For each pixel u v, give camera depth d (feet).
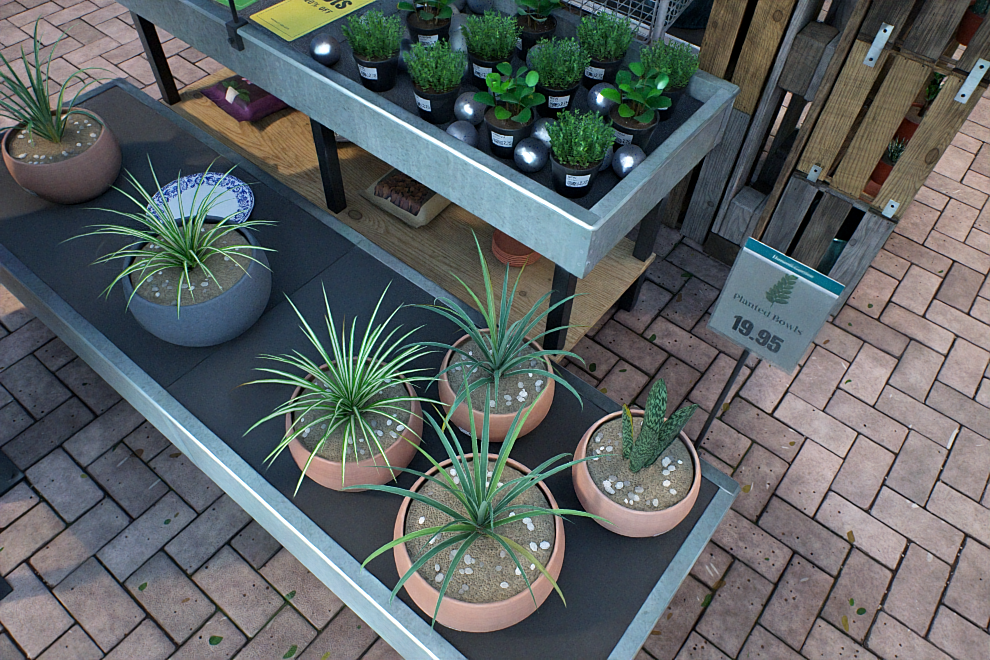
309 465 4.245
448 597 3.654
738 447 6.128
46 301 5.458
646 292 7.184
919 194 8.300
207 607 5.136
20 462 5.764
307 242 5.977
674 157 4.796
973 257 7.692
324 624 5.101
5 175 6.324
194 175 6.326
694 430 6.214
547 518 3.992
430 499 3.715
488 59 5.130
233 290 4.861
